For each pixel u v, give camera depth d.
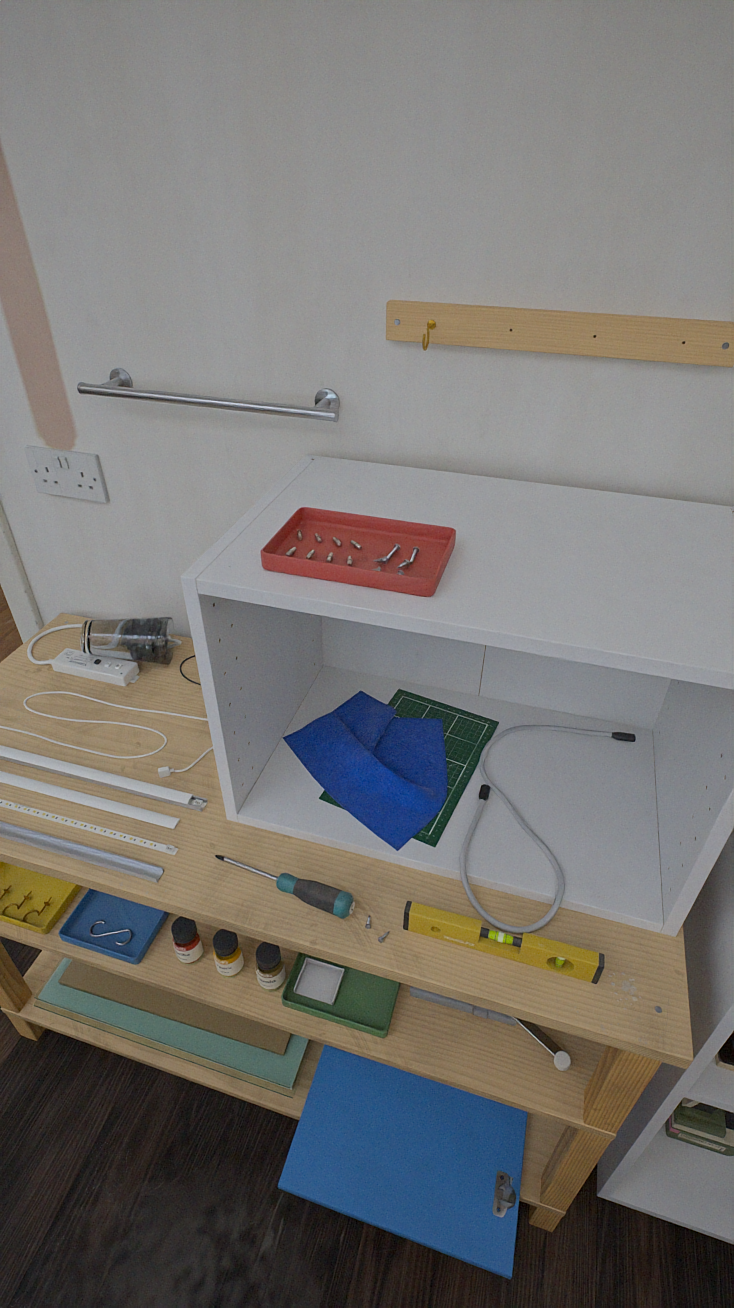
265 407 0.919
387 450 0.970
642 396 0.831
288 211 0.826
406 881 0.861
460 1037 0.990
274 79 0.752
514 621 0.636
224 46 0.748
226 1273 1.147
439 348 0.868
